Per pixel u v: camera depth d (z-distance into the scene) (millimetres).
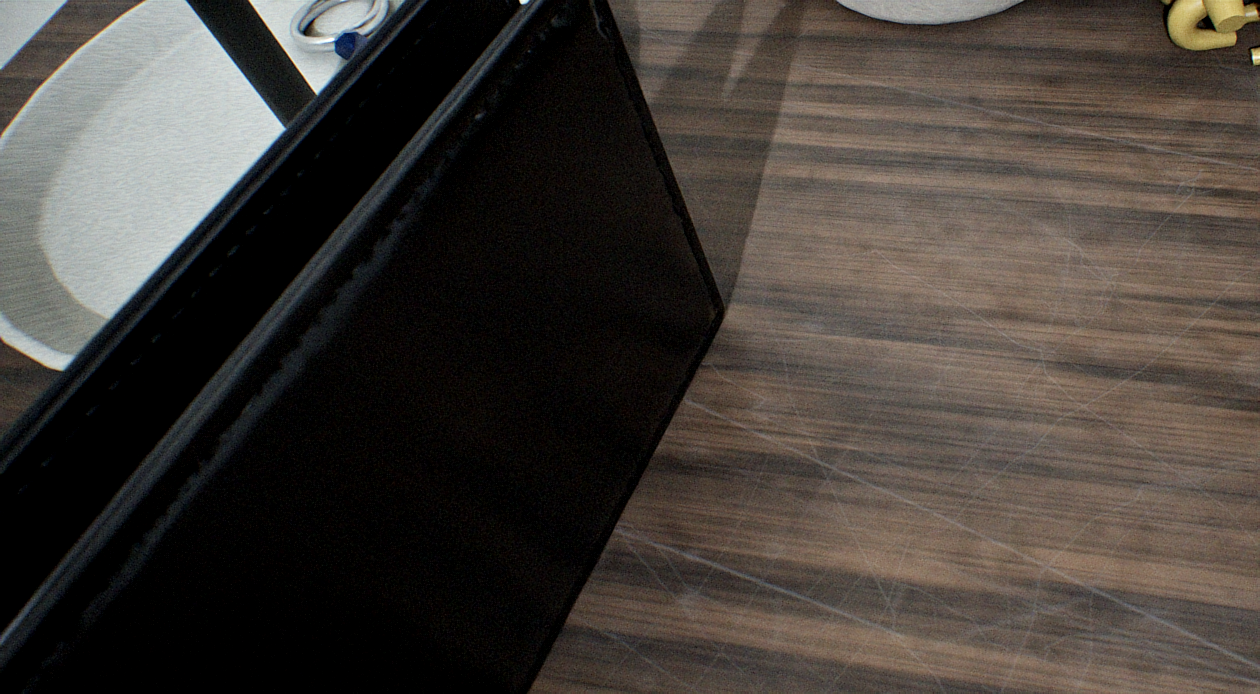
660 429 169
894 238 190
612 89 134
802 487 162
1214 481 154
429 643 123
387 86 118
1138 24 216
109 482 97
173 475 87
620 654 149
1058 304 177
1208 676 138
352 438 104
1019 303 178
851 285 184
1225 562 147
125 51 238
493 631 135
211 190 214
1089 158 196
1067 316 175
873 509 158
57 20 266
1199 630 142
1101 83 207
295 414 97
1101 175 193
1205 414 161
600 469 152
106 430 96
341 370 101
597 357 144
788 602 151
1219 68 206
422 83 123
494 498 129
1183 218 184
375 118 118
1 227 205
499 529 131
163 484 86
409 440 112
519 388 129
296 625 102
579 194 132
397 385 109
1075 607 146
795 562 155
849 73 218
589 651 150
